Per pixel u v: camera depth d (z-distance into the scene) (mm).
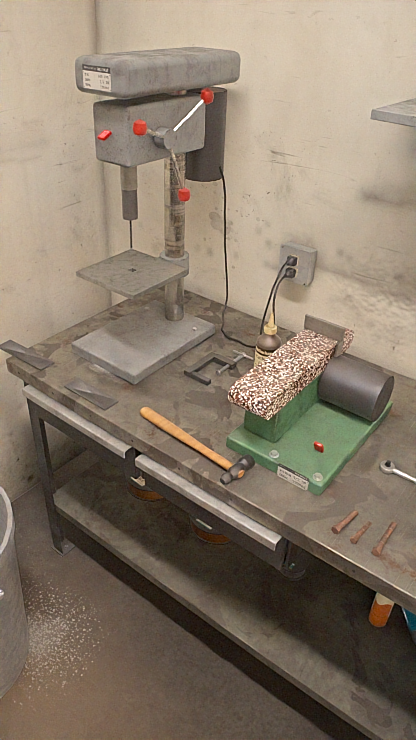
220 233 1891
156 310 1877
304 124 1547
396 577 1099
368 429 1416
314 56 1448
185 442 1381
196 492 1335
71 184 2006
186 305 1987
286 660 1574
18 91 1708
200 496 1325
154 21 1693
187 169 1638
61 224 2038
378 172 1479
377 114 1165
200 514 1409
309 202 1641
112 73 1227
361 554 1143
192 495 1333
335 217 1611
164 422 1425
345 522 1195
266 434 1358
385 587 1100
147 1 1677
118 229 2189
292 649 1601
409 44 1300
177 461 1351
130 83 1234
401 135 1402
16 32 1629
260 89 1581
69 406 1557
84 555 2162
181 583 1769
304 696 1751
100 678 1775
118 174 2063
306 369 1337
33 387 1648
